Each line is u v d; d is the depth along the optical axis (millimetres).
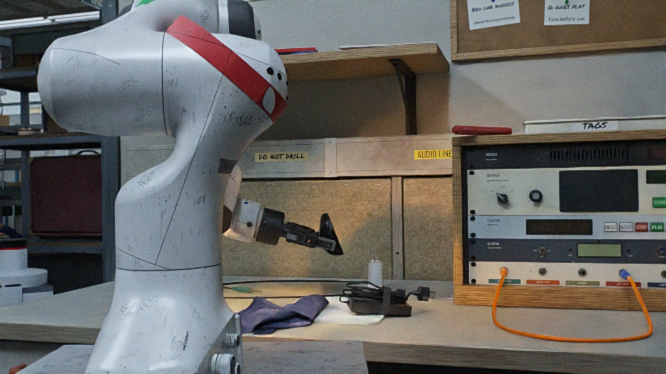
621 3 1512
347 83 1707
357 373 765
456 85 1628
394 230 1626
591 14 1530
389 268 1634
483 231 1251
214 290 669
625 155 1180
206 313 645
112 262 1892
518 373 966
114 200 1890
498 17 1589
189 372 579
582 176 1200
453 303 1273
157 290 637
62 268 3751
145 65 640
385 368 1022
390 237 1634
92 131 669
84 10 7057
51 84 633
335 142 1663
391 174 1624
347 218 1665
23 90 4197
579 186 1202
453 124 1630
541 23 1561
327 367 792
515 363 913
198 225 656
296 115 1747
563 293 1199
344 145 1658
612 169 1186
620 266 1183
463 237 1265
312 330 1051
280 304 1293
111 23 684
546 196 1218
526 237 1228
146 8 721
